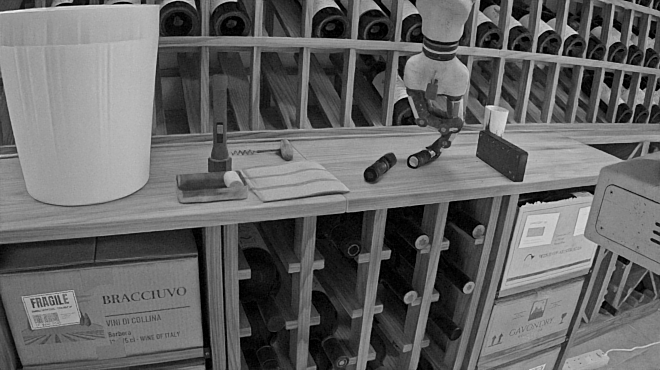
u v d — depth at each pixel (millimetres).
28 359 692
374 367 1014
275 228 920
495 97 1212
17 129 624
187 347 794
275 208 722
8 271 638
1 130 842
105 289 702
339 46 1004
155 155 897
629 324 1861
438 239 897
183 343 788
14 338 672
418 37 1086
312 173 826
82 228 625
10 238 590
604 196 433
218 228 728
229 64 1203
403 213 900
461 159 998
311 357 929
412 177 874
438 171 915
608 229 433
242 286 855
